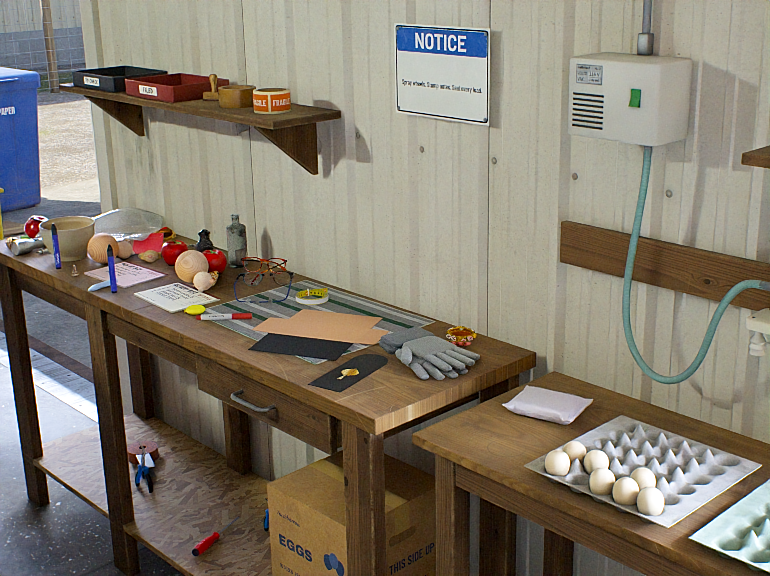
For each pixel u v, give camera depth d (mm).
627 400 2228
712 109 1984
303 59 2823
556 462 1871
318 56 2776
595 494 1812
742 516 1734
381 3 2561
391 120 2626
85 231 3151
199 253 2902
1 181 7443
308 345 2472
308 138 2799
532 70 2268
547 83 2251
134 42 3426
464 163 2480
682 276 2063
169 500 3260
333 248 2906
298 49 2829
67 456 3554
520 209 2385
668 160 2078
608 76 1971
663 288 2153
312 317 2656
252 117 2645
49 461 3523
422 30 2451
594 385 2305
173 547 3007
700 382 2139
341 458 2736
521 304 2448
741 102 1938
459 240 2546
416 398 2187
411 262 2668
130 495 3123
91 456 3551
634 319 2224
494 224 2454
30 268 3148
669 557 1698
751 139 1940
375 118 2669
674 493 1838
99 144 3701
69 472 3447
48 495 3607
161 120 3399
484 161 2422
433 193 2572
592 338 2318
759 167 1921
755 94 1915
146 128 3492
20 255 3255
